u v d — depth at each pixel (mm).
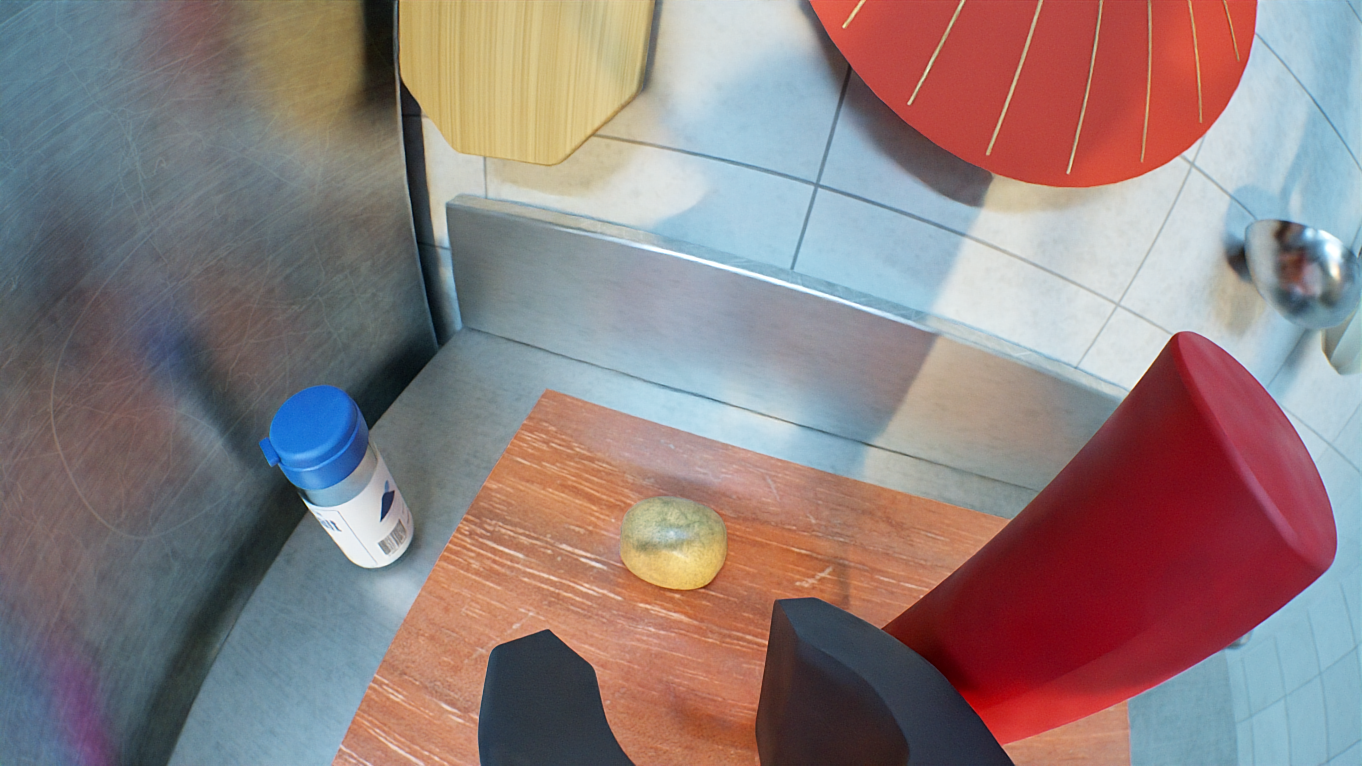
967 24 143
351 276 238
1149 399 59
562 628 204
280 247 179
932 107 170
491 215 275
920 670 87
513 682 86
